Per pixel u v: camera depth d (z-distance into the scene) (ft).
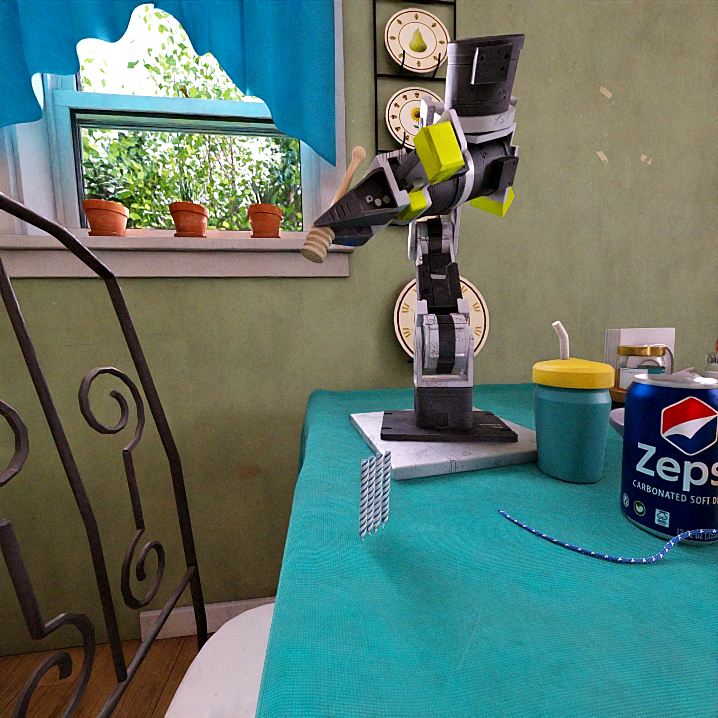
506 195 1.061
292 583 0.651
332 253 3.045
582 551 0.757
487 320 3.218
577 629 0.570
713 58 3.399
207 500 3.146
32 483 2.949
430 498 1.019
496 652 0.532
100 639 3.131
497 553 0.765
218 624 3.209
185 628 3.173
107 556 3.077
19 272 2.754
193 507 3.135
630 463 0.853
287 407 3.165
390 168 0.798
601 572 0.700
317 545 0.763
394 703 0.459
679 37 3.337
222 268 2.941
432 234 1.700
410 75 3.055
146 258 2.861
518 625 0.579
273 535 3.250
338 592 0.636
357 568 0.711
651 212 3.455
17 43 2.509
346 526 0.857
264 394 3.129
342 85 2.926
